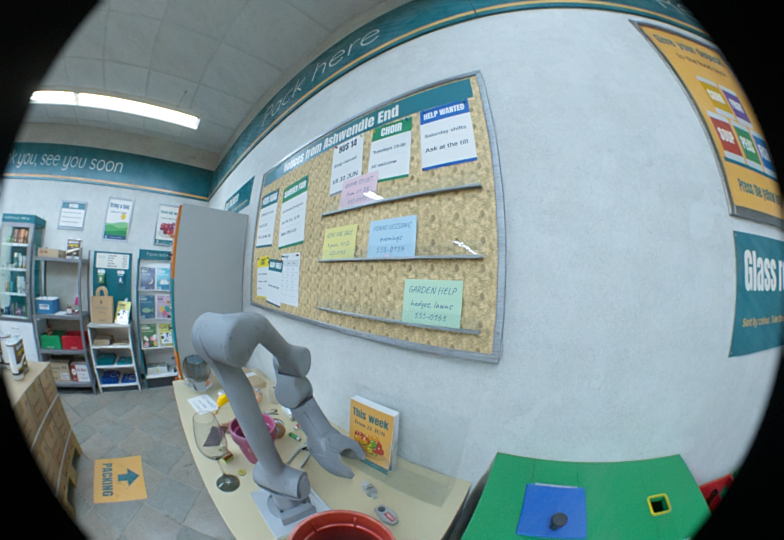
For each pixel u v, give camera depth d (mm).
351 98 753
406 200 567
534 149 396
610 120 270
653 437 173
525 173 412
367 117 665
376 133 635
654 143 205
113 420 663
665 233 220
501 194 425
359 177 663
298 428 654
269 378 1027
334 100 820
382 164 614
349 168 693
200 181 2235
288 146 1015
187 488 604
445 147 503
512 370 418
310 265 785
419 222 543
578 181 343
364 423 535
